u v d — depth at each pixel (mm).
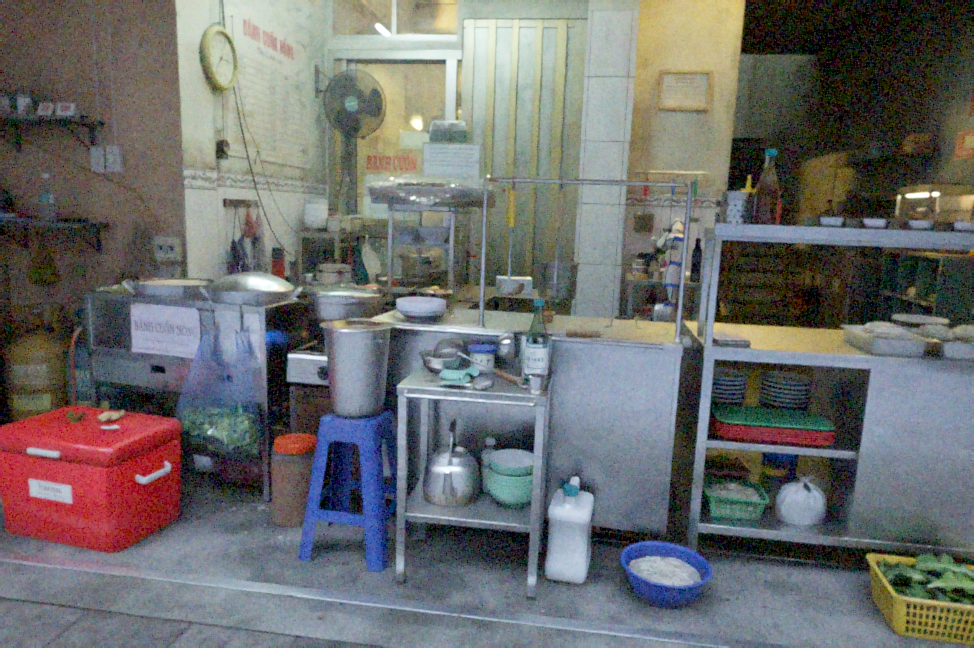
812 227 1939
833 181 7411
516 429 2228
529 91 4545
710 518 2178
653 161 4476
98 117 3133
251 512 2453
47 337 3109
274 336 2482
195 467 2818
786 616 1927
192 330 2523
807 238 1946
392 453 2280
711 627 1861
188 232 3192
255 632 1769
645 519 2183
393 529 2363
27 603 1859
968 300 4387
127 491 2139
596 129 4333
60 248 3280
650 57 4371
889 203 5978
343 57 4665
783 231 1952
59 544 2177
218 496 2576
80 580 1977
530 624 1842
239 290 2481
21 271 3333
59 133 3181
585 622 1856
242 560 2121
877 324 2121
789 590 2064
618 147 4331
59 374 3101
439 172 3702
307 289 2534
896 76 5993
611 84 4274
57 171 3215
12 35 3133
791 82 9274
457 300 3433
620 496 2189
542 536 2209
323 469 2102
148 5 3015
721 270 8451
